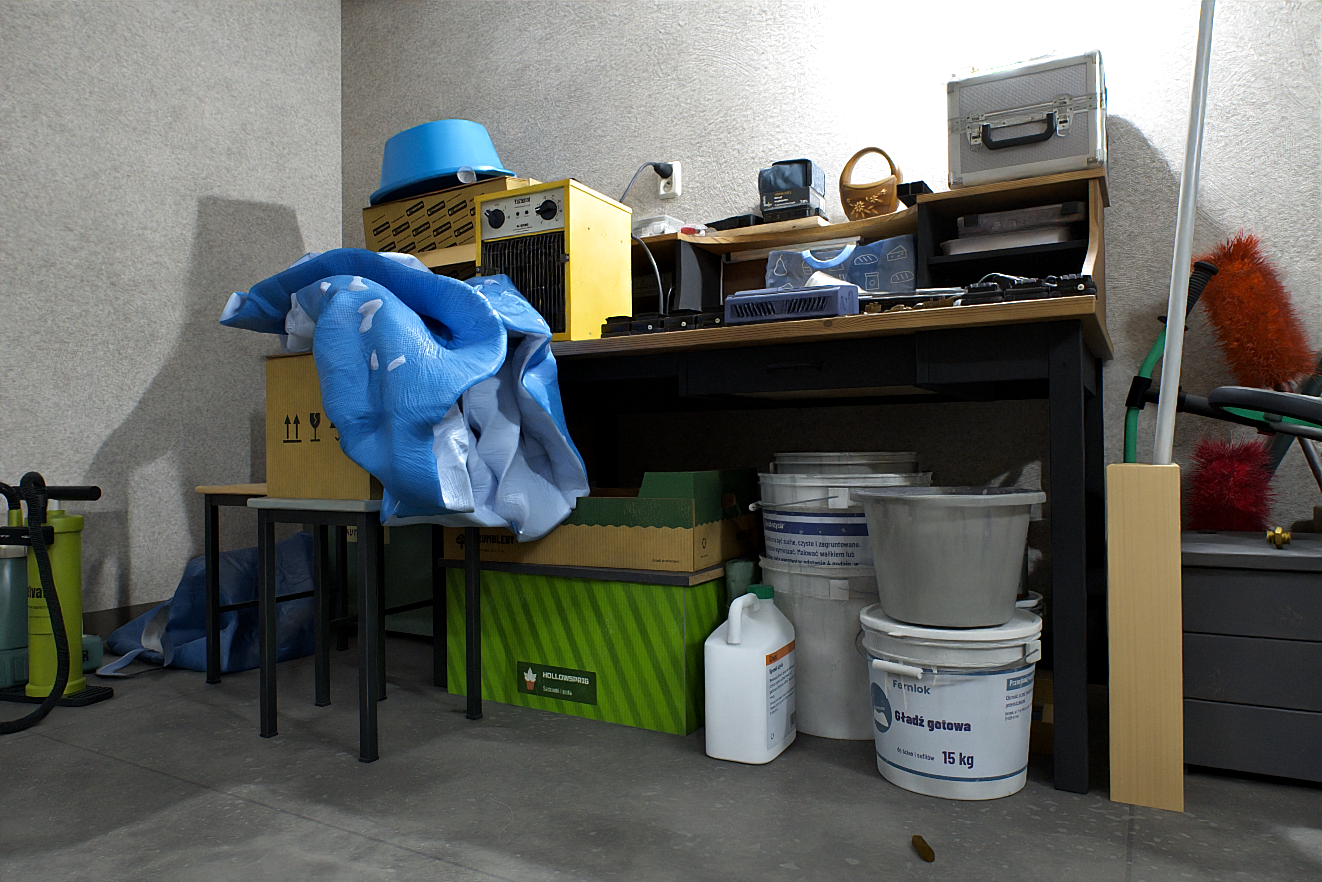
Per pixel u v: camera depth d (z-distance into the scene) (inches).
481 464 63.78
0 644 77.03
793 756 58.65
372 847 45.74
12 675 76.57
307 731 65.07
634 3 102.43
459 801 51.73
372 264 59.76
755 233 88.14
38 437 91.95
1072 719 51.68
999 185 71.86
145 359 102.08
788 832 47.00
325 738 63.43
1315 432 54.93
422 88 119.47
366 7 125.06
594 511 68.17
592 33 105.40
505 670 71.74
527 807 50.76
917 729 51.60
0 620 77.05
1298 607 50.77
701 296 91.01
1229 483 68.84
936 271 78.72
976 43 83.22
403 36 121.32
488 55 113.59
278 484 63.84
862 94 88.79
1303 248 70.43
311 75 123.12
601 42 104.75
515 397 64.90
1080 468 51.50
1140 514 49.68
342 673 82.22
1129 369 76.77
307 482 62.24
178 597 87.97
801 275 84.63
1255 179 72.07
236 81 112.83
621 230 78.71
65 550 73.60
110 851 45.37
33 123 91.83
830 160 90.49
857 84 89.05
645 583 64.78
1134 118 76.54
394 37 122.20
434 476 54.51
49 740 63.29
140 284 101.67
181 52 106.32
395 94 122.07
